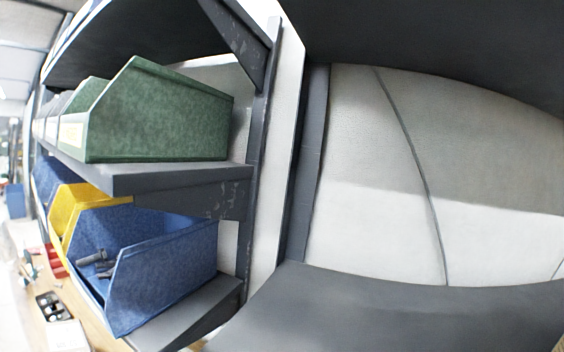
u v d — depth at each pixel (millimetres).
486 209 246
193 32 278
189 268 293
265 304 222
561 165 163
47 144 256
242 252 369
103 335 314
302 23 215
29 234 1301
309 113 333
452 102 266
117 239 296
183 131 255
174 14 221
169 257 251
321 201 345
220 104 317
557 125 164
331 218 340
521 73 137
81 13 198
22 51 1034
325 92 323
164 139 228
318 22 207
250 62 296
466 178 261
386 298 242
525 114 206
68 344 164
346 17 187
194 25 256
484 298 192
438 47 186
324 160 342
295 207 345
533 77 125
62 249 208
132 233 330
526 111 204
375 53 252
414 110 290
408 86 291
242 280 369
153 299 219
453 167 270
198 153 290
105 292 217
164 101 217
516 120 216
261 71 332
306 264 335
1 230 194
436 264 278
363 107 318
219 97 308
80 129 140
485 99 241
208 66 419
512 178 224
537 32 65
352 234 329
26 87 2628
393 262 305
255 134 354
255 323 187
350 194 329
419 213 291
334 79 332
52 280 376
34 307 217
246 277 370
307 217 338
